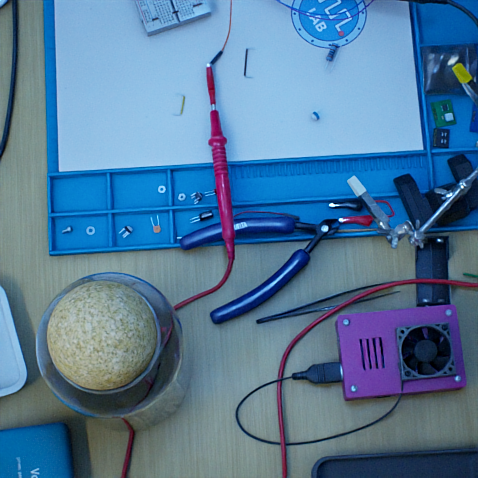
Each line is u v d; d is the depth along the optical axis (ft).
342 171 3.248
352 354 3.062
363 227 3.216
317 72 3.303
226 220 3.137
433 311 3.087
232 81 3.298
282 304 3.179
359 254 3.209
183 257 3.211
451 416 3.108
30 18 3.373
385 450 3.089
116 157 3.250
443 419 3.107
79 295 2.507
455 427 3.102
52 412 3.118
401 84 3.293
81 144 3.260
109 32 3.334
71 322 2.473
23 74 3.334
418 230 2.954
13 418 3.115
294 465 3.082
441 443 3.093
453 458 3.070
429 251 3.204
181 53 3.318
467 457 3.070
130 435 3.092
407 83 3.293
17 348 3.111
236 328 3.166
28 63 3.342
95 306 2.476
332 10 3.344
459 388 3.073
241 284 3.193
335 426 3.105
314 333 3.161
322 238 3.203
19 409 3.121
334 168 3.250
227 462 3.085
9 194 3.255
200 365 3.144
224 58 3.314
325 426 3.105
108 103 3.286
